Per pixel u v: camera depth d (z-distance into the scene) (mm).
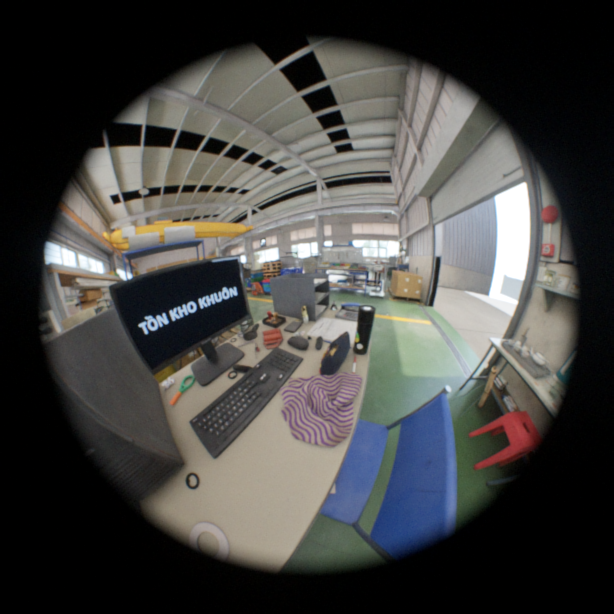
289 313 817
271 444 168
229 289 448
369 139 2109
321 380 356
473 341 951
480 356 659
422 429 141
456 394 497
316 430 197
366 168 4655
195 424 150
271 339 552
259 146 2460
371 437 293
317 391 314
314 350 506
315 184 7129
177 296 261
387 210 4765
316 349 507
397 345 1425
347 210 5843
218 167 2959
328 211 6337
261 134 1643
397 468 100
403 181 3055
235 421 198
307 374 388
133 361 119
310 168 5016
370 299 3269
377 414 674
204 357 414
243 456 126
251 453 138
